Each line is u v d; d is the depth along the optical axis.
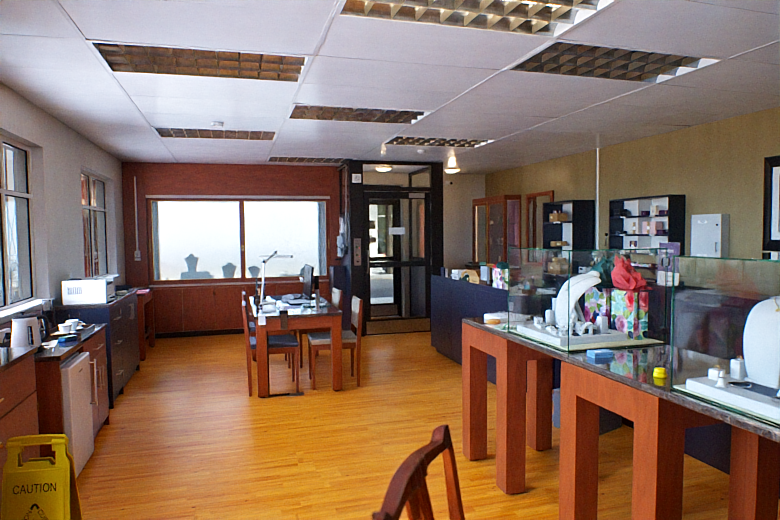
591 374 2.268
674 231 5.461
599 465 3.424
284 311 4.928
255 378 5.607
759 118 4.668
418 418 4.351
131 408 4.653
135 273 7.624
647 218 5.911
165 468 3.446
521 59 3.247
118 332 4.943
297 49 3.038
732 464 2.161
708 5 2.463
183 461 3.554
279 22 2.642
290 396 4.975
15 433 2.577
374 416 4.410
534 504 2.946
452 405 4.669
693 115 4.864
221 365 6.176
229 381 5.500
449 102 4.321
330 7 2.474
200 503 2.992
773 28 2.743
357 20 2.631
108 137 5.648
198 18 2.570
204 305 7.903
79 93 3.884
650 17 2.606
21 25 2.597
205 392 5.120
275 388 5.238
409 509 1.173
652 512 1.941
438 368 5.947
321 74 3.526
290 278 8.238
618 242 6.356
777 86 3.866
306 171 8.219
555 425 4.094
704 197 5.257
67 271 4.939
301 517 2.839
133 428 4.167
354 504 2.973
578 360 2.356
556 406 4.081
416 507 1.214
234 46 2.969
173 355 6.707
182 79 3.583
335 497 3.054
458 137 5.944
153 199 7.693
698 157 5.311
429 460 1.312
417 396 4.938
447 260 9.730
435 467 3.435
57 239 4.677
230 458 3.600
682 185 5.515
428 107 4.501
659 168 5.811
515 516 2.824
